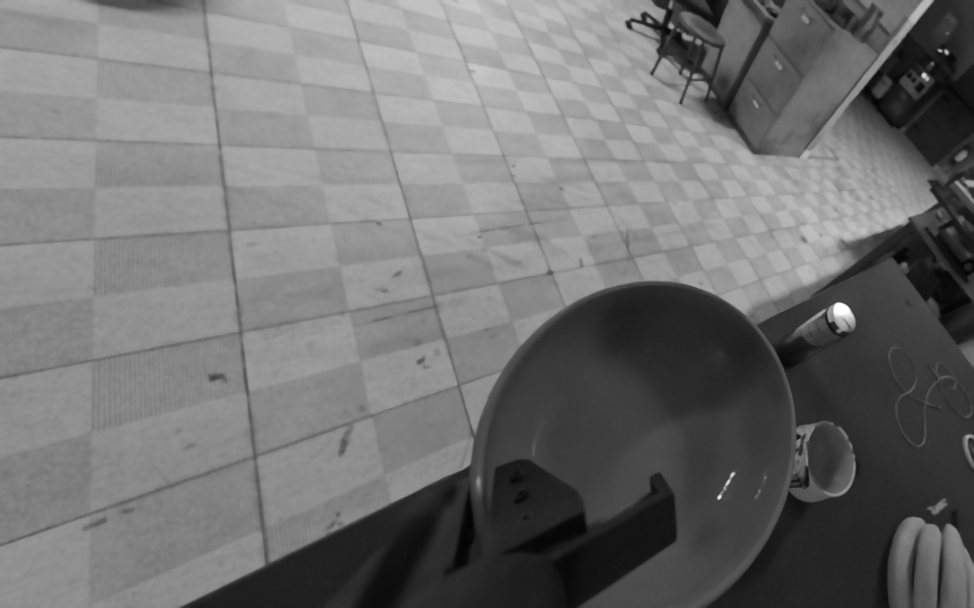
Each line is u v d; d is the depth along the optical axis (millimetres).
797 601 414
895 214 3620
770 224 2155
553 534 134
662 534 154
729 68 2474
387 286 925
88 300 659
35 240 662
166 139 839
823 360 674
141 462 602
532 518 139
